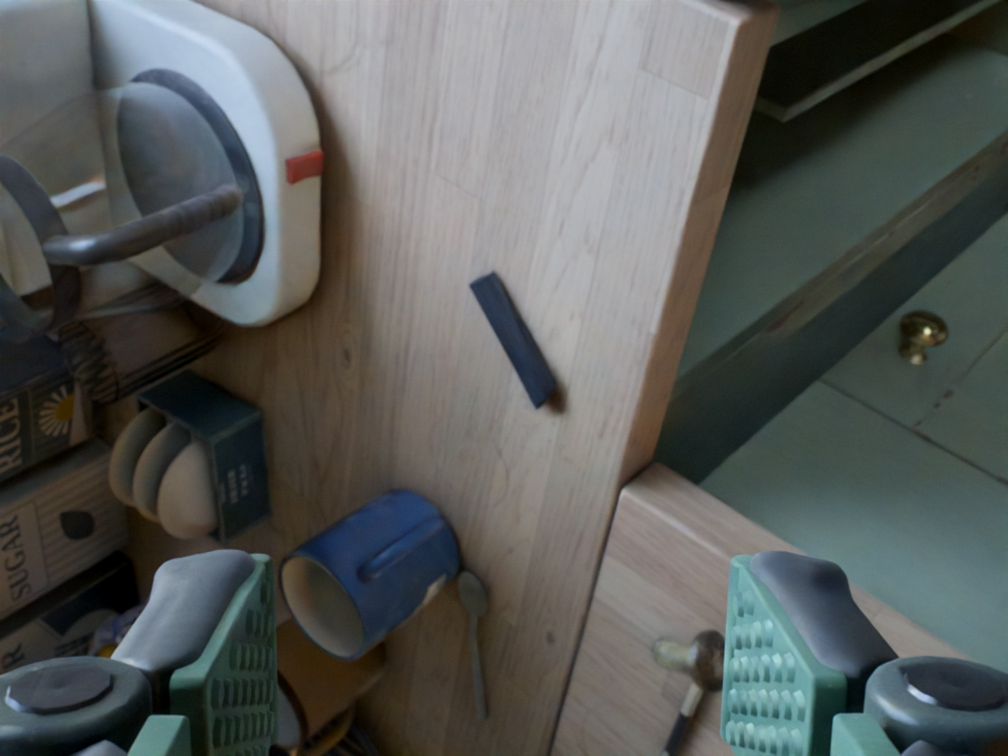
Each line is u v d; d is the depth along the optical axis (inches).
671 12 22.20
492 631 33.80
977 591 28.22
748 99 23.24
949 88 46.18
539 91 24.90
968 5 40.13
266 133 28.27
